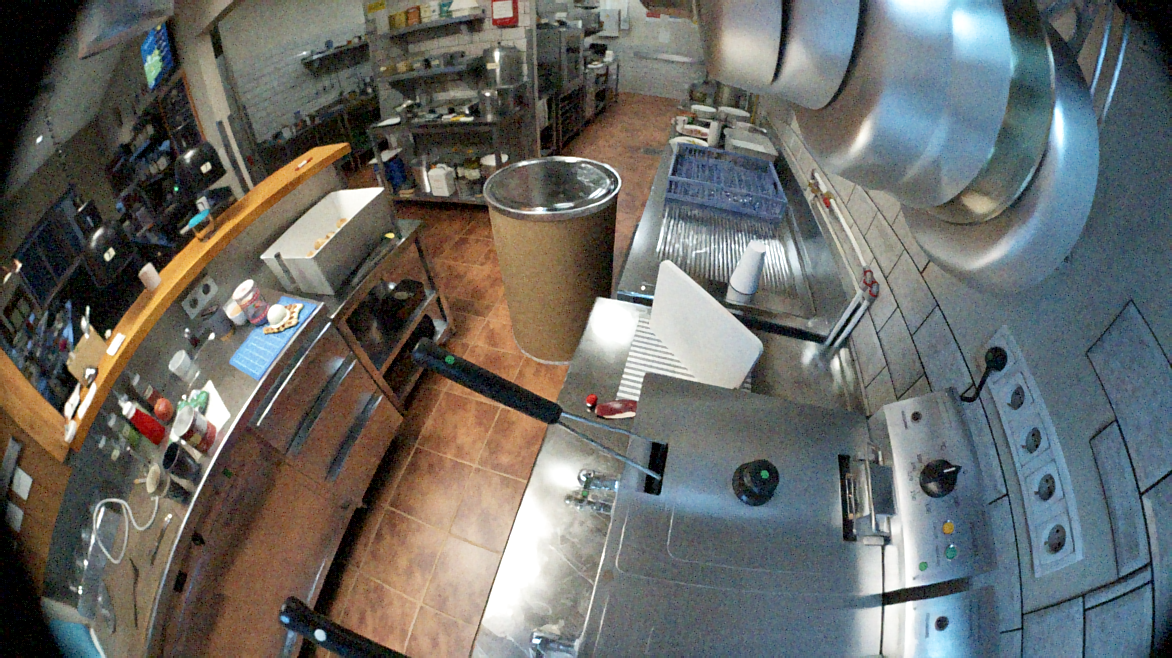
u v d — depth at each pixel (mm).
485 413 1689
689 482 410
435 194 2710
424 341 338
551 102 3239
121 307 2018
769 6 153
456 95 2476
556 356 1854
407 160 3053
